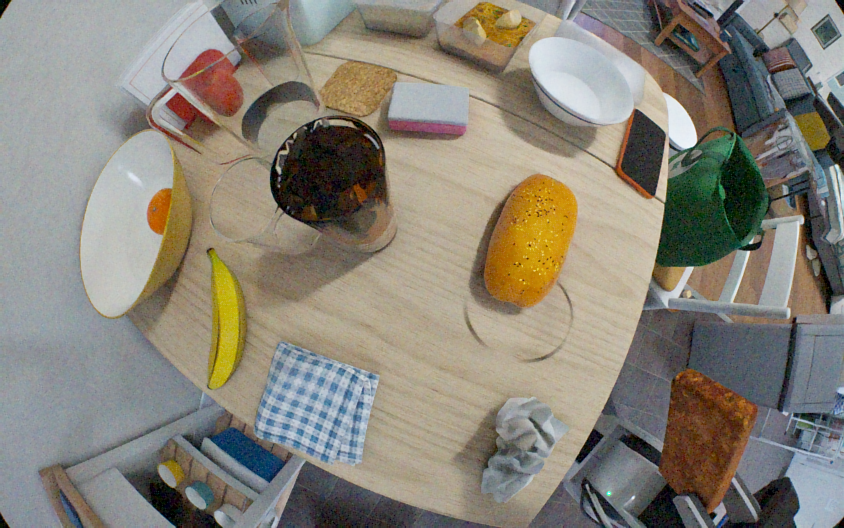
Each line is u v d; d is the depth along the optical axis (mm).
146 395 465
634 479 299
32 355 135
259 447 794
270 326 279
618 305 283
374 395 263
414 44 324
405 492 257
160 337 274
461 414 269
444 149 303
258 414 240
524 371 275
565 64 295
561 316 281
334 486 932
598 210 296
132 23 152
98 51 129
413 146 303
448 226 292
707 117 1176
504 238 254
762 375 514
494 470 239
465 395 272
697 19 815
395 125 292
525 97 314
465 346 278
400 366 275
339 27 331
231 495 493
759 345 569
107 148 234
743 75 959
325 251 289
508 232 253
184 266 286
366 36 327
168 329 276
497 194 297
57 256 191
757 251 1064
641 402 972
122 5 114
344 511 914
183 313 279
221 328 242
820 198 545
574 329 280
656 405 967
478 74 317
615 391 982
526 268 243
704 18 816
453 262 288
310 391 254
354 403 248
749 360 605
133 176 259
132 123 261
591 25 1237
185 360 272
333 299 283
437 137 304
